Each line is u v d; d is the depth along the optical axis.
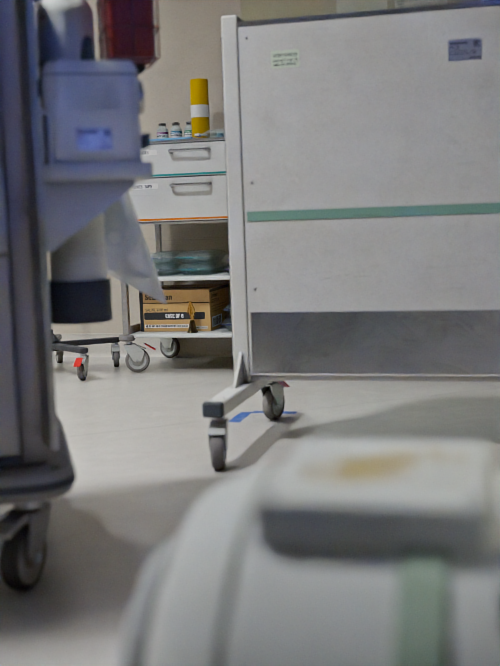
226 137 2.602
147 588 0.704
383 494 0.635
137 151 1.687
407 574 0.603
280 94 2.556
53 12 1.892
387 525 0.620
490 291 2.484
